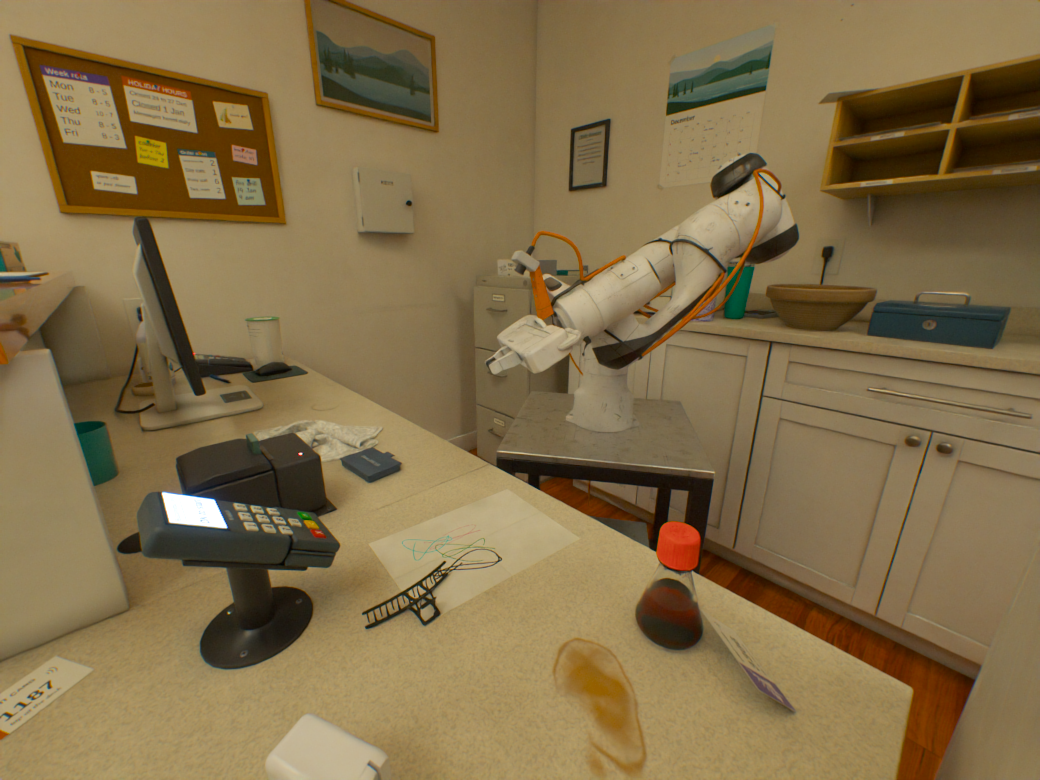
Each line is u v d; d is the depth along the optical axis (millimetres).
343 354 1941
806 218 1577
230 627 442
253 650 418
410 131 1929
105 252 1353
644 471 892
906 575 1188
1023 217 1210
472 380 2491
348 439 863
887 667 1215
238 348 1657
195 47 1392
